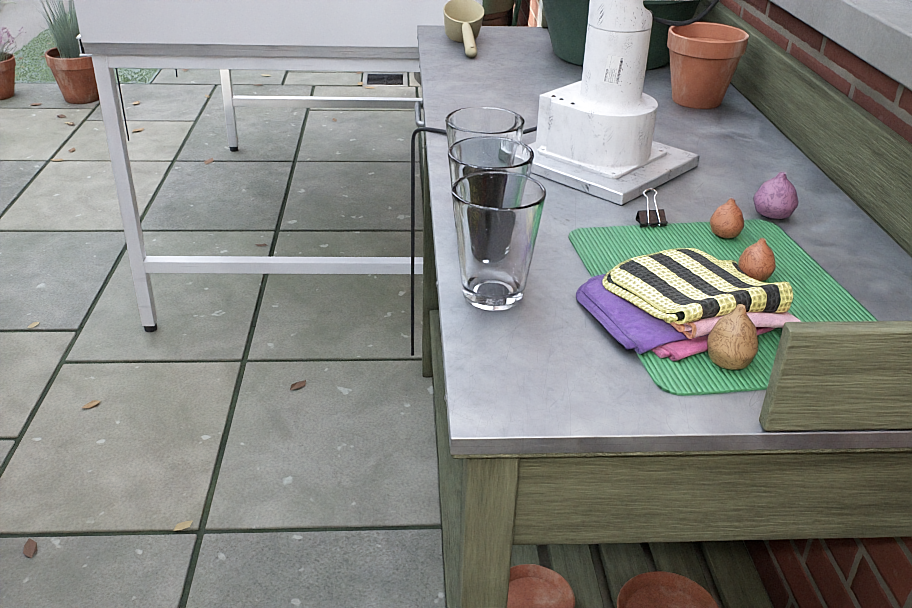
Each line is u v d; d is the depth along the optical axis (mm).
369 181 3292
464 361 811
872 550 1154
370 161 3466
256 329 2420
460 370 798
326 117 3874
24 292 2555
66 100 3948
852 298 920
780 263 982
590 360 817
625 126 1128
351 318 2479
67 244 2811
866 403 722
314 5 1947
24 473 1914
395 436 2050
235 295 2569
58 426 2051
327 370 2266
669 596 1412
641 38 1098
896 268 985
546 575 1410
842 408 724
